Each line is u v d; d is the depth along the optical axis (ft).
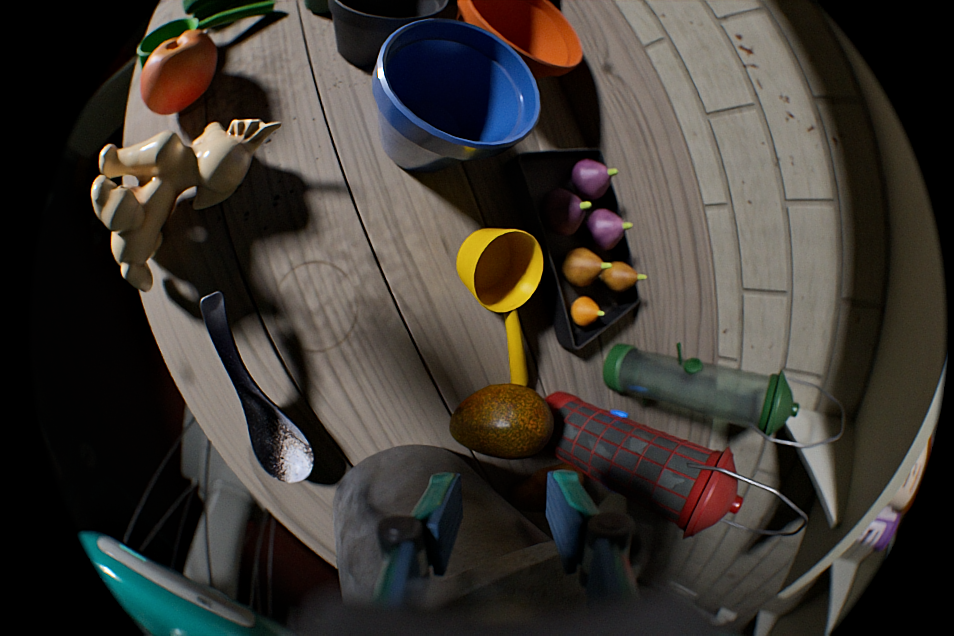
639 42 0.613
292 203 0.601
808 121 0.324
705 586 1.656
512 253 0.896
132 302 1.587
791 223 0.590
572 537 0.236
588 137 1.071
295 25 0.430
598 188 0.970
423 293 0.825
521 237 0.790
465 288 0.890
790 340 0.747
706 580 1.628
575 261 0.960
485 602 0.284
